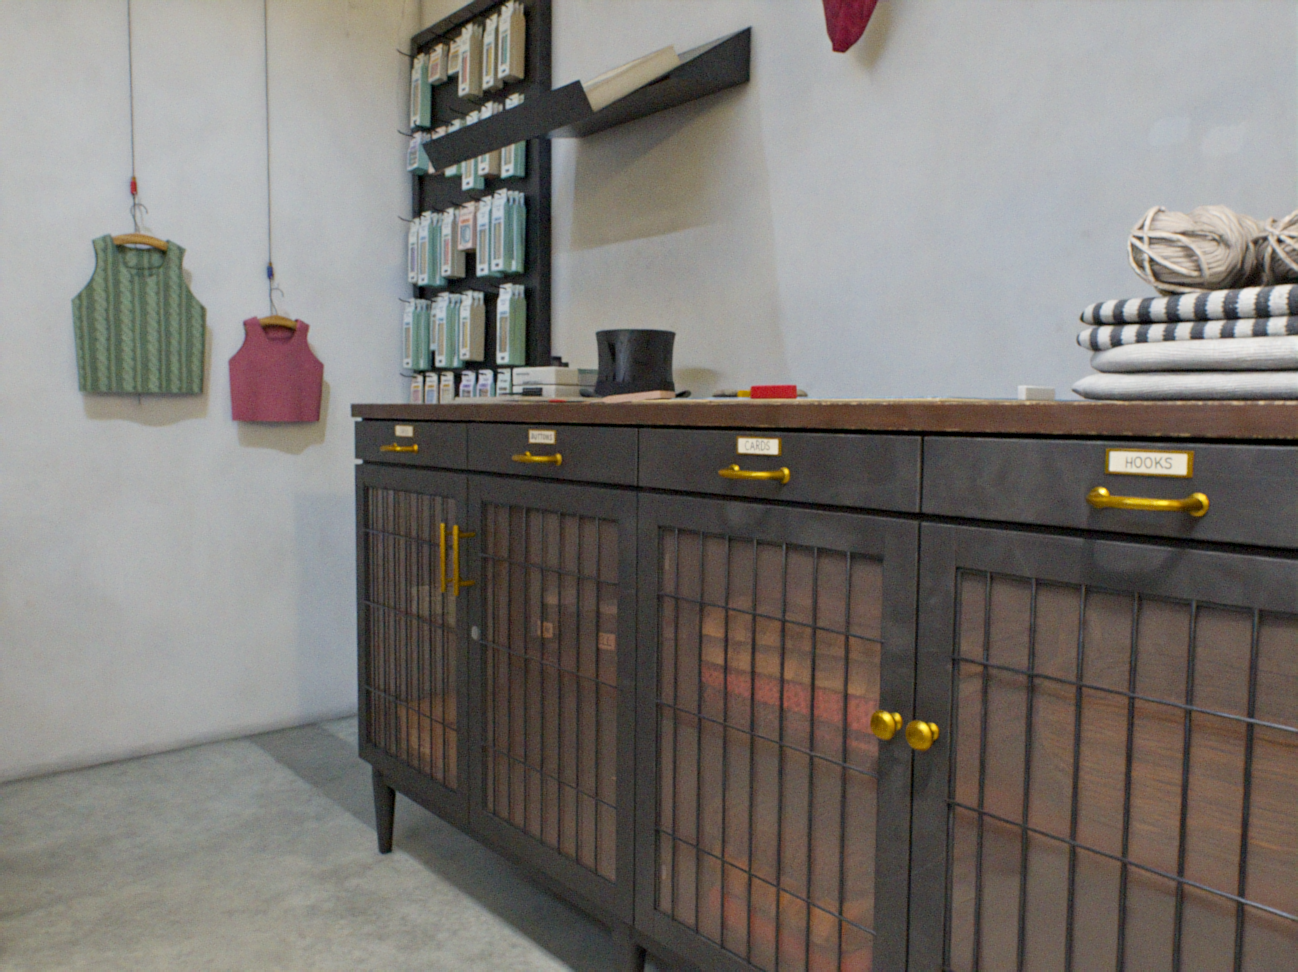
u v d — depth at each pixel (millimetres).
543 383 2320
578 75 2755
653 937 1552
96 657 2901
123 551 2929
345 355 3317
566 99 2031
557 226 2858
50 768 2845
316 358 3184
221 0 3005
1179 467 933
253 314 3121
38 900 2112
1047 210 1755
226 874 2237
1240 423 891
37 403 2769
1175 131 1590
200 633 3080
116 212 2862
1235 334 947
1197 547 946
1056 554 1031
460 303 3188
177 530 3020
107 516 2897
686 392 2208
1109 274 1678
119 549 2922
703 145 2397
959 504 1114
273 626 3221
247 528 3150
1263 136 1497
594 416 1603
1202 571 924
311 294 3232
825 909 1284
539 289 2864
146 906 2090
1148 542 980
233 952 1916
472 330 3073
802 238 2177
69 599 2848
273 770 2882
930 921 1165
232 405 3040
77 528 2850
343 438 3330
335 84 3239
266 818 2544
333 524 3327
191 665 3069
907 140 1966
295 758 2983
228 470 3103
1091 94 1689
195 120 2980
